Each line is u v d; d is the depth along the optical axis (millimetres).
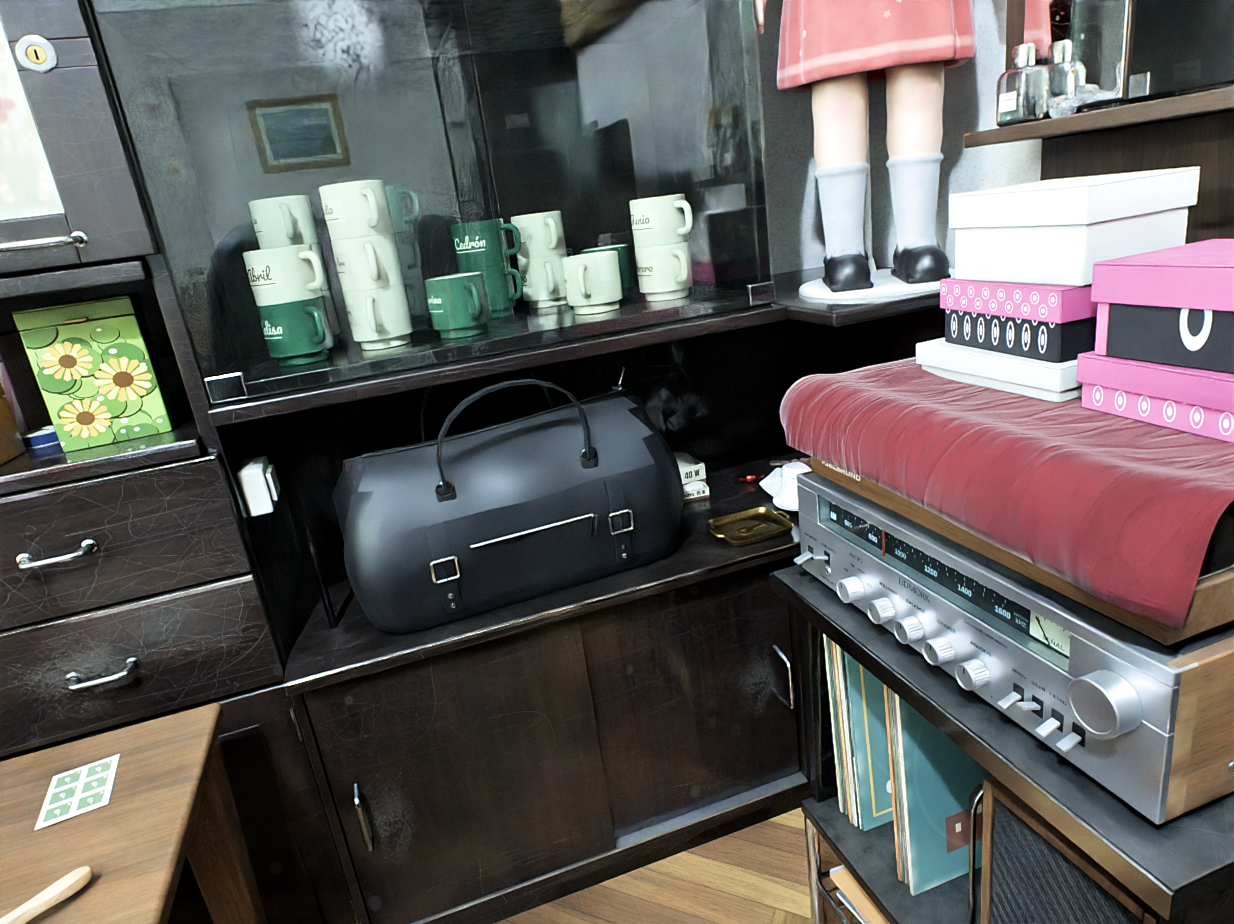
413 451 1035
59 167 781
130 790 760
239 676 972
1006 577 626
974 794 906
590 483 1061
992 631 644
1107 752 555
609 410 1098
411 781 1065
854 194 1084
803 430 817
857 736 972
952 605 687
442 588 1002
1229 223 816
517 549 1042
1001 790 691
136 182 815
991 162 1133
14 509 847
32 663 893
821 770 1044
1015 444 589
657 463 1090
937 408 697
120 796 754
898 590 761
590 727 1135
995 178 1132
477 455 1035
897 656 766
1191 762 521
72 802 752
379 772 1046
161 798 743
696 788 1251
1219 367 570
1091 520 507
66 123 774
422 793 1075
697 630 1172
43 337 870
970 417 665
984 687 669
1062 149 984
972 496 600
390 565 975
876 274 1206
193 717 868
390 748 1042
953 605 686
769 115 1414
